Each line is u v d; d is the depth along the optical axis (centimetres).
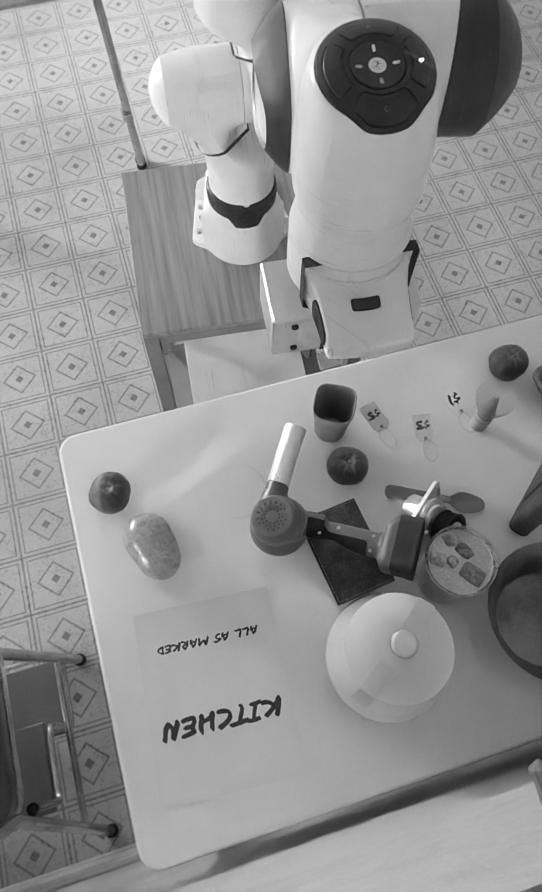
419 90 39.7
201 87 99.8
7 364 212.7
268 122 46.9
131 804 95.8
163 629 105.0
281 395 121.0
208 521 111.8
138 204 137.9
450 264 231.3
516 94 262.9
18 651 135.8
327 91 39.6
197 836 94.4
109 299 222.7
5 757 114.8
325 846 86.9
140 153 238.7
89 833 147.3
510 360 118.4
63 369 212.4
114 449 116.3
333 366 215.0
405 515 100.1
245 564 109.2
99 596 106.7
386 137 39.9
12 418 205.6
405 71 40.0
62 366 212.8
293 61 45.1
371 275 50.6
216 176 116.5
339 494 114.1
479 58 46.7
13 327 217.9
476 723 100.9
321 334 52.0
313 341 60.2
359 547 101.4
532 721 101.2
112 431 117.6
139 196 138.7
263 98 46.4
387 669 85.5
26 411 206.6
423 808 91.4
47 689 169.9
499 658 104.5
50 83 259.5
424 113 40.1
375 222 45.3
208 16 90.9
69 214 235.7
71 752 152.1
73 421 205.7
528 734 100.5
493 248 234.3
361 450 117.3
